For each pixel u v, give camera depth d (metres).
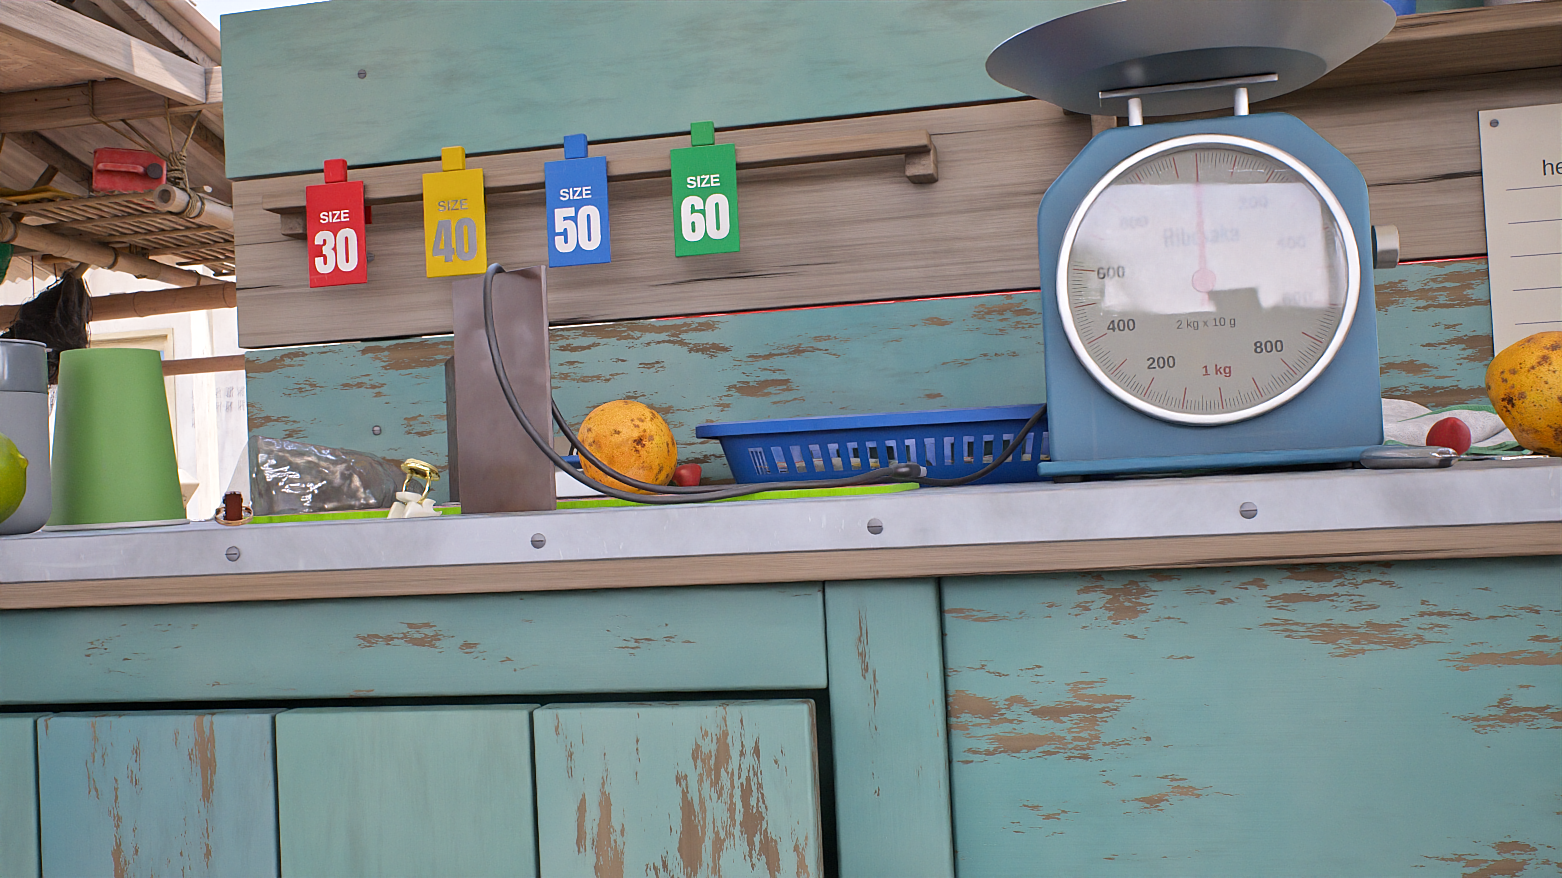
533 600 0.710
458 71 1.318
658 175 1.228
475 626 0.716
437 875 0.694
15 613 0.771
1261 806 0.646
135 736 0.730
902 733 0.671
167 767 0.726
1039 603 0.669
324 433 1.338
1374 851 0.636
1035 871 0.666
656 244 1.275
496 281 0.774
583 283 1.288
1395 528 0.599
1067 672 0.665
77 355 0.979
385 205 1.330
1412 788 0.633
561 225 1.222
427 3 1.326
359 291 1.334
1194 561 0.616
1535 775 0.623
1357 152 1.154
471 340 0.787
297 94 1.351
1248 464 0.809
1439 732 0.632
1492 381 0.790
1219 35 0.817
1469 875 0.628
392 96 1.331
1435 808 0.631
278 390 1.349
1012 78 0.918
